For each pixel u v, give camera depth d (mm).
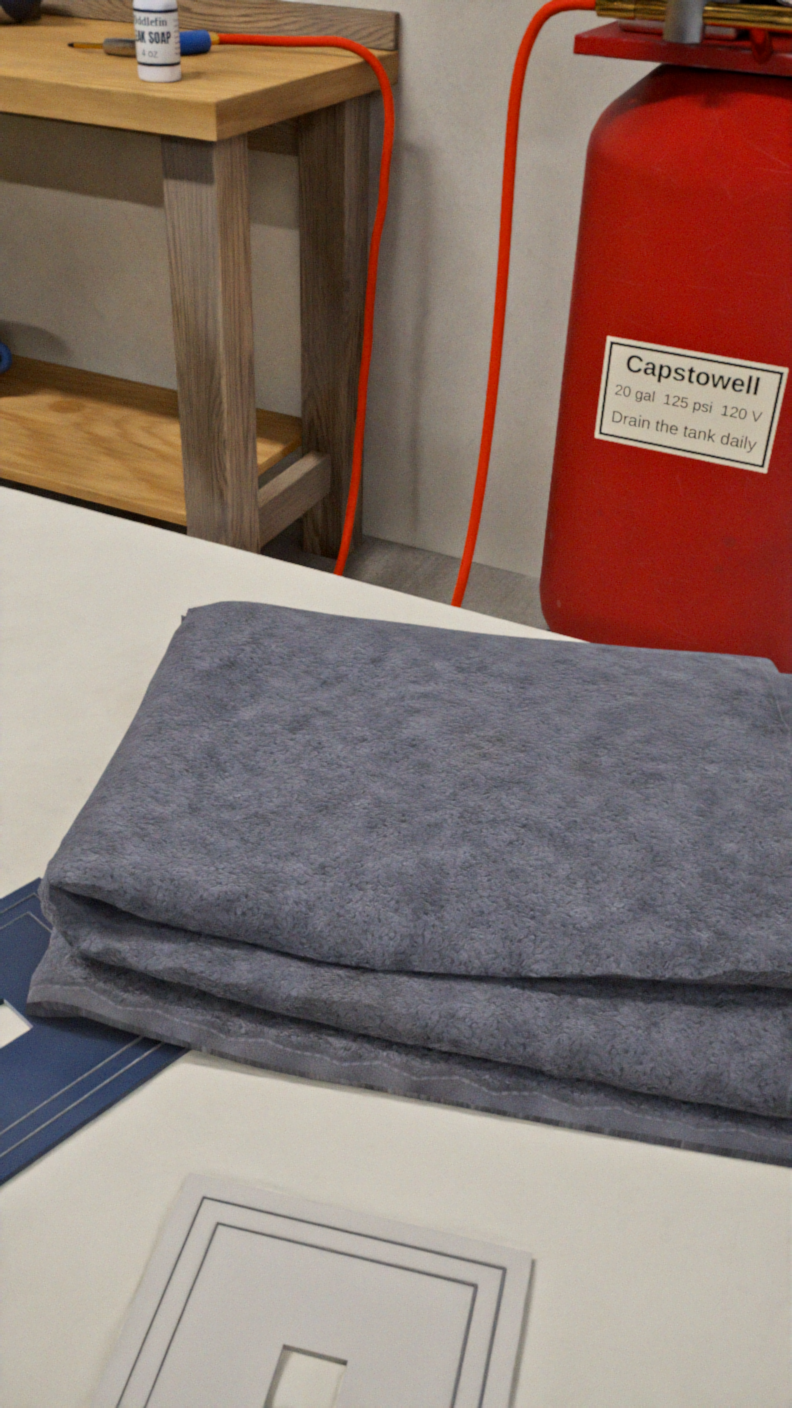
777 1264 318
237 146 1599
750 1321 306
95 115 1557
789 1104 342
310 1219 322
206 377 1731
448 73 1848
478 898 381
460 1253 315
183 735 436
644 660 494
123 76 1597
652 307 1390
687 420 1427
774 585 1536
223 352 1700
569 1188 334
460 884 385
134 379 2375
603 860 396
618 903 381
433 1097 352
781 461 1439
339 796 418
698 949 365
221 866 382
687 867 395
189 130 1513
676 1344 301
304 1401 287
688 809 418
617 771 434
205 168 1574
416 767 432
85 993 366
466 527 2223
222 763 429
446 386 2103
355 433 1983
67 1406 284
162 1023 362
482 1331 299
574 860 396
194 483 1833
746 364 1367
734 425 1407
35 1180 331
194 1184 329
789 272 1318
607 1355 298
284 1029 365
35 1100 349
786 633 1588
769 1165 342
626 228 1380
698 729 456
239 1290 306
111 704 508
